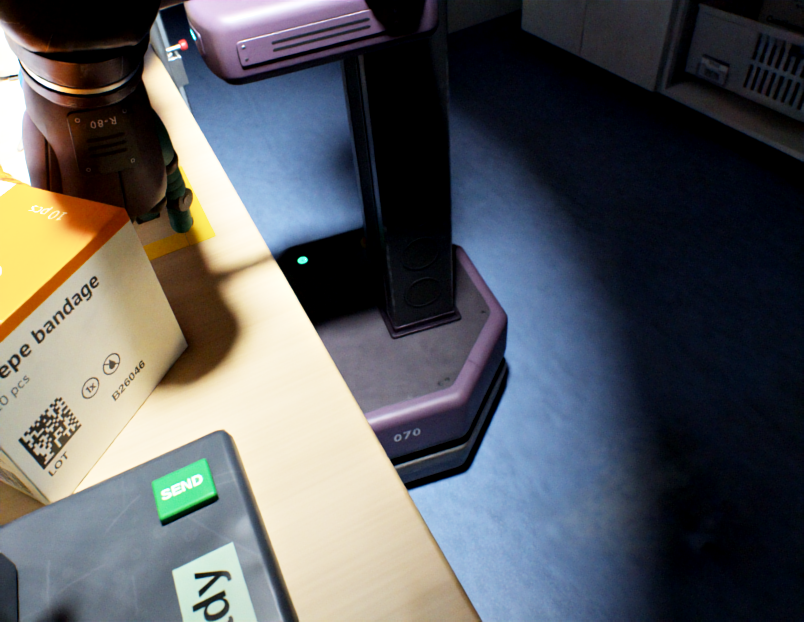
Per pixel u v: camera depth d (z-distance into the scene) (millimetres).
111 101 308
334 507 281
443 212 981
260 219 1893
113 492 282
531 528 1093
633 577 1011
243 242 436
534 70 2323
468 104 2212
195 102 2563
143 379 338
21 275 273
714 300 1401
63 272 275
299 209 1900
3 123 646
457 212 1773
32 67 280
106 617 242
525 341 1397
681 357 1304
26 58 277
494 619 996
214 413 330
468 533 1103
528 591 1019
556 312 1446
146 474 286
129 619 240
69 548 265
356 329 1163
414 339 1124
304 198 1939
